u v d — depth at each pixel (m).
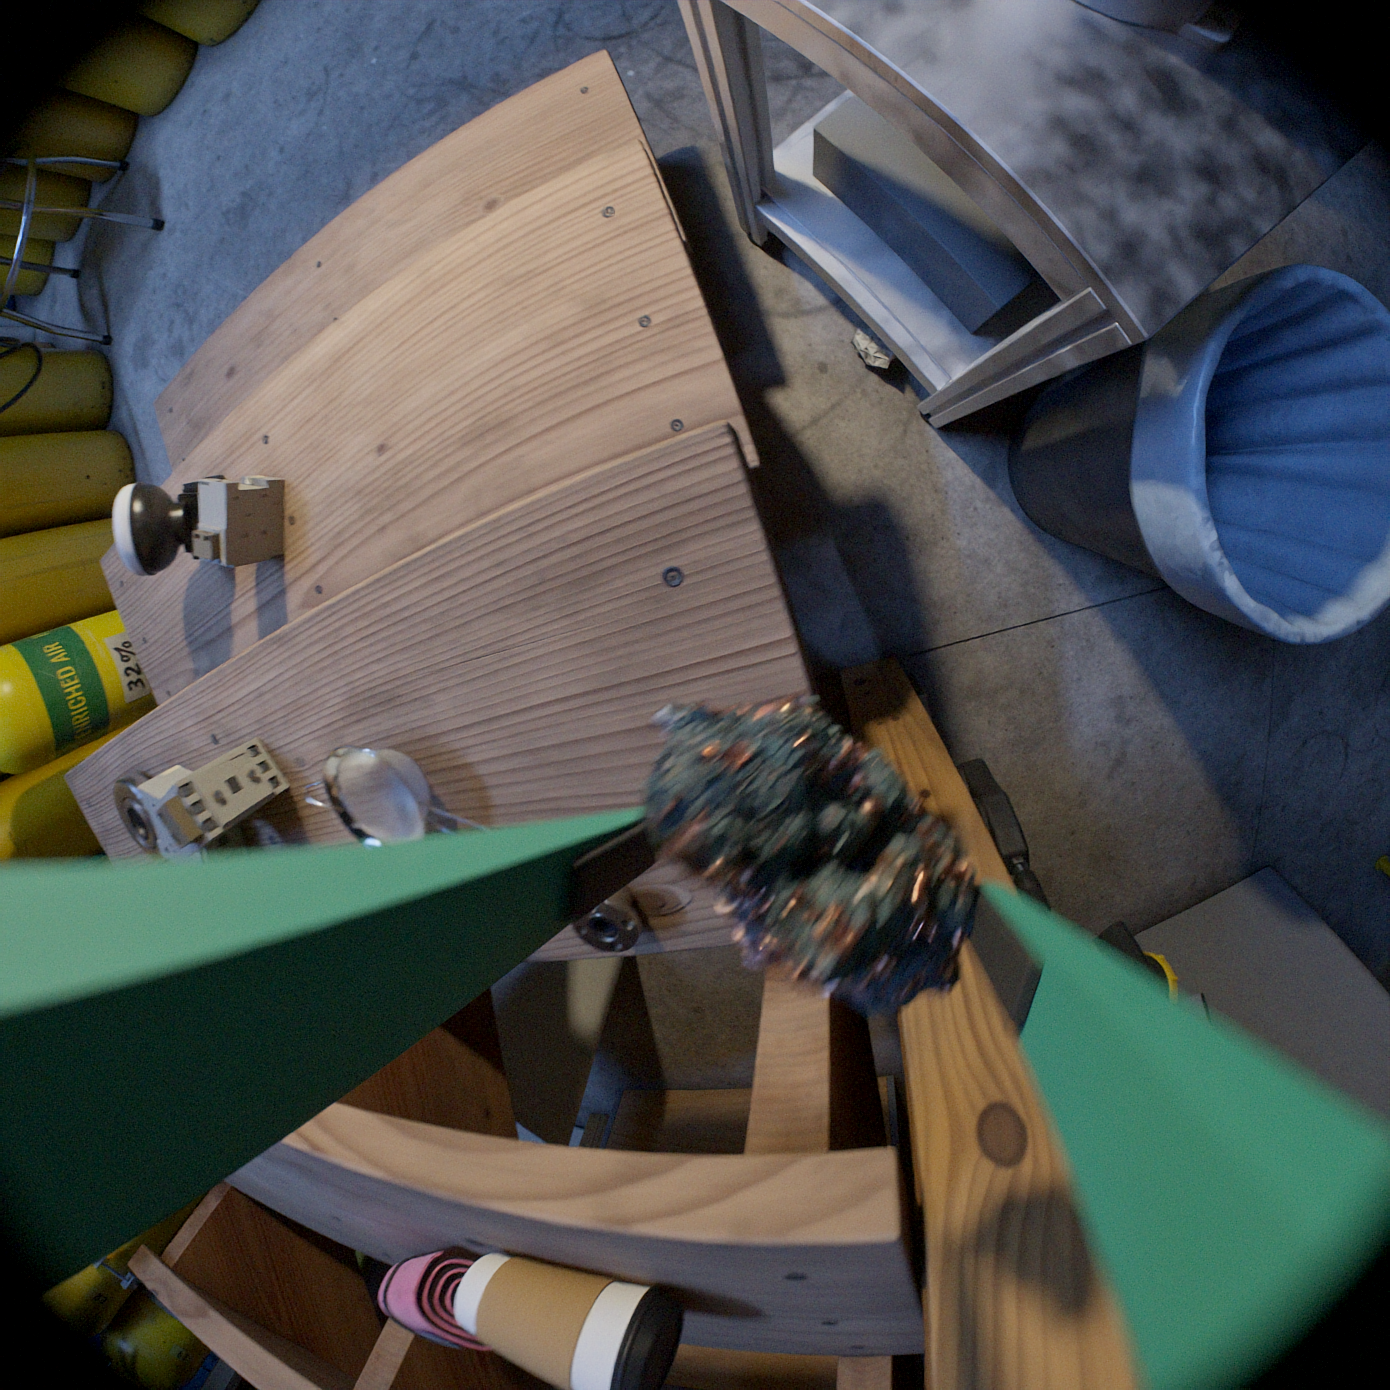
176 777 0.374
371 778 0.325
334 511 0.467
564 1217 0.176
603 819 0.083
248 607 0.530
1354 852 0.738
